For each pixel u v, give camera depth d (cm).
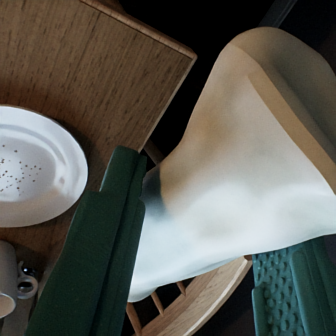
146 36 34.0
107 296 6.5
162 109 40.3
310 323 7.8
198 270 10.9
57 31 31.6
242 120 7.0
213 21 109.7
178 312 64.3
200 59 117.5
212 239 9.0
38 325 5.7
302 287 8.6
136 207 8.5
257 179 7.1
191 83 123.0
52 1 29.9
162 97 39.2
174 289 119.7
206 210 8.7
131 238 7.7
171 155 9.9
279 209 7.1
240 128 7.0
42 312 5.8
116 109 38.7
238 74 7.3
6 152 38.1
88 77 35.4
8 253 45.9
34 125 35.7
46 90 35.2
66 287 6.3
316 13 94.6
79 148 38.8
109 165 9.5
